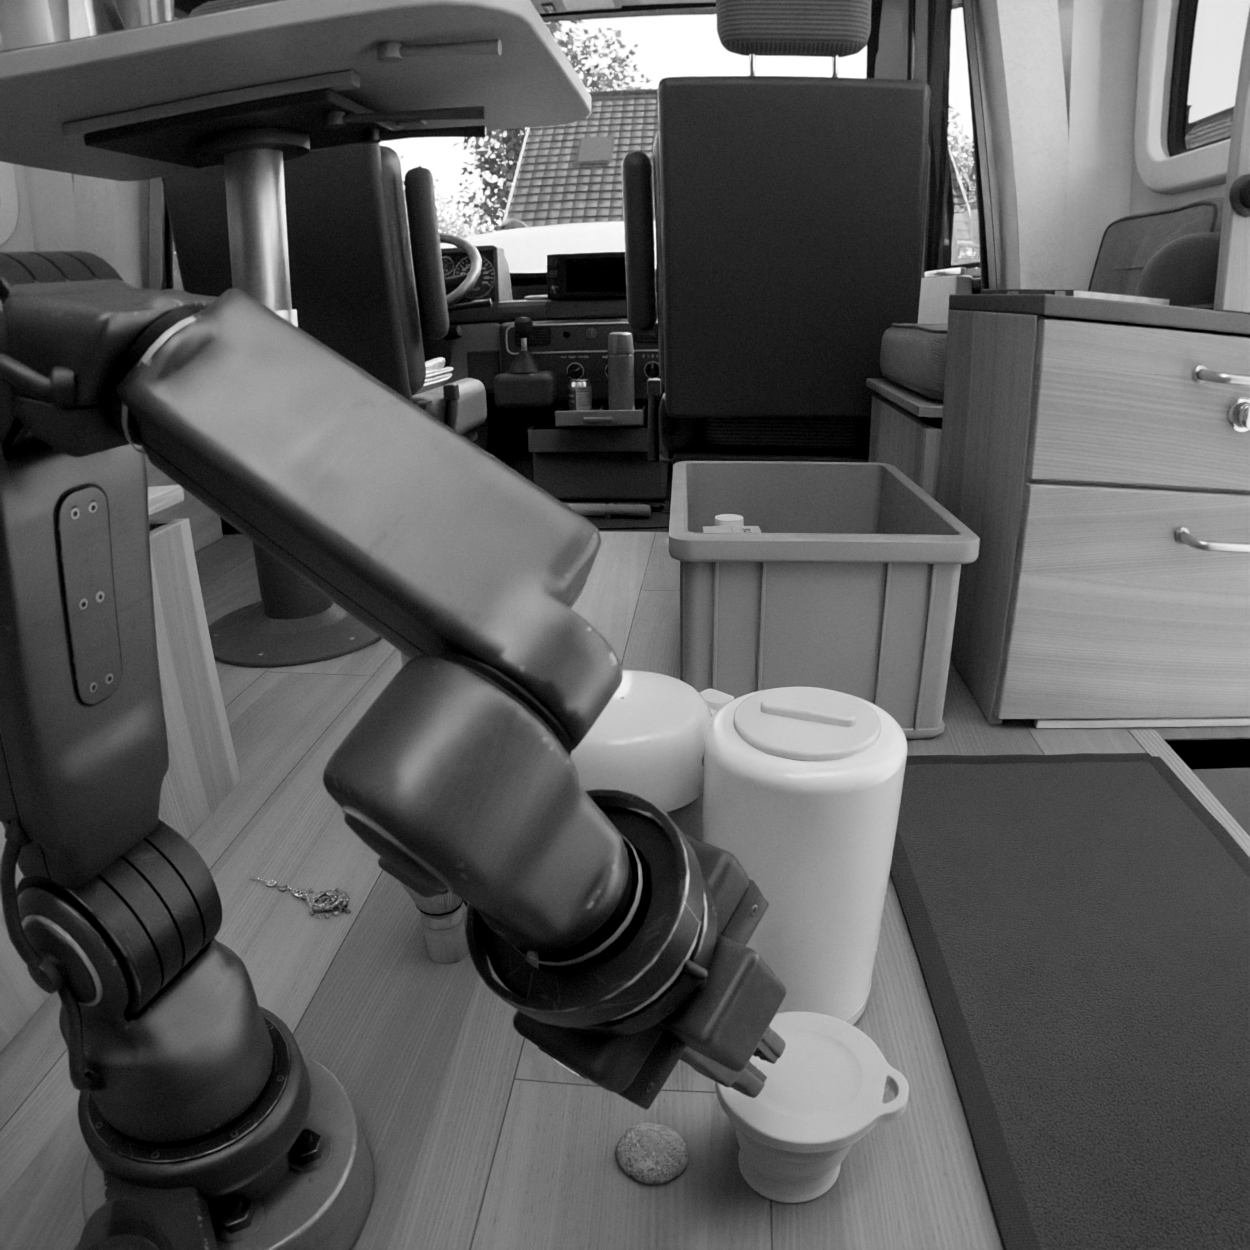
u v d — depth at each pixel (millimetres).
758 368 1539
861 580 810
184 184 1410
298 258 1484
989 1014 508
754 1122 365
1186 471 761
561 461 2549
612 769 496
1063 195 1359
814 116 1287
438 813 168
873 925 480
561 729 191
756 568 812
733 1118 372
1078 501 785
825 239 1399
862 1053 401
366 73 843
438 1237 378
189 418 194
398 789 168
